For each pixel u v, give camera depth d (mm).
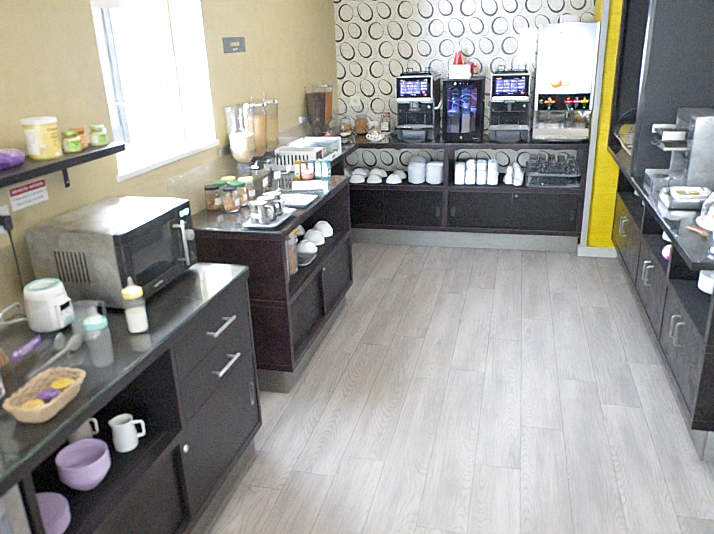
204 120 3417
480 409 3047
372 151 5823
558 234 5074
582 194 4918
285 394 3242
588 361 3446
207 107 3386
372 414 3041
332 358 3588
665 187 3204
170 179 3015
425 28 5331
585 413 2982
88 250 2030
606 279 4557
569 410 3010
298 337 3315
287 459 2739
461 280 4644
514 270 4797
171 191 3030
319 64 5147
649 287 3513
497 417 2978
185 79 3361
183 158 3123
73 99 2330
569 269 4774
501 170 5591
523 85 4771
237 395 2474
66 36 2277
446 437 2846
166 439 2004
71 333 1961
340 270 3981
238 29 3649
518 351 3583
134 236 2056
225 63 3512
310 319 3500
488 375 3345
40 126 1983
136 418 2088
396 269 4914
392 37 5423
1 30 1992
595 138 4712
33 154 2011
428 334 3829
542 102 4746
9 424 1496
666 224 2784
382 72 5548
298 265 3478
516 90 4795
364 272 4878
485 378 3318
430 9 5269
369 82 5607
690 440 2759
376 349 3671
